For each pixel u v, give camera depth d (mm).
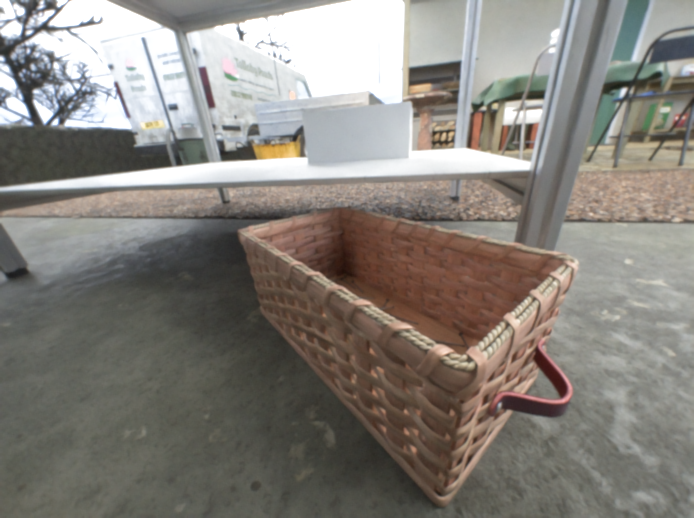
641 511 215
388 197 1438
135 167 6000
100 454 284
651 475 237
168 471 265
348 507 230
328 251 571
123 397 350
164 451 283
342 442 280
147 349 434
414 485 241
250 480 253
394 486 241
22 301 615
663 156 2385
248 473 259
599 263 608
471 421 183
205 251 849
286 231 491
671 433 268
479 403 195
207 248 874
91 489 254
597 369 344
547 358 248
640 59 4000
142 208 1604
